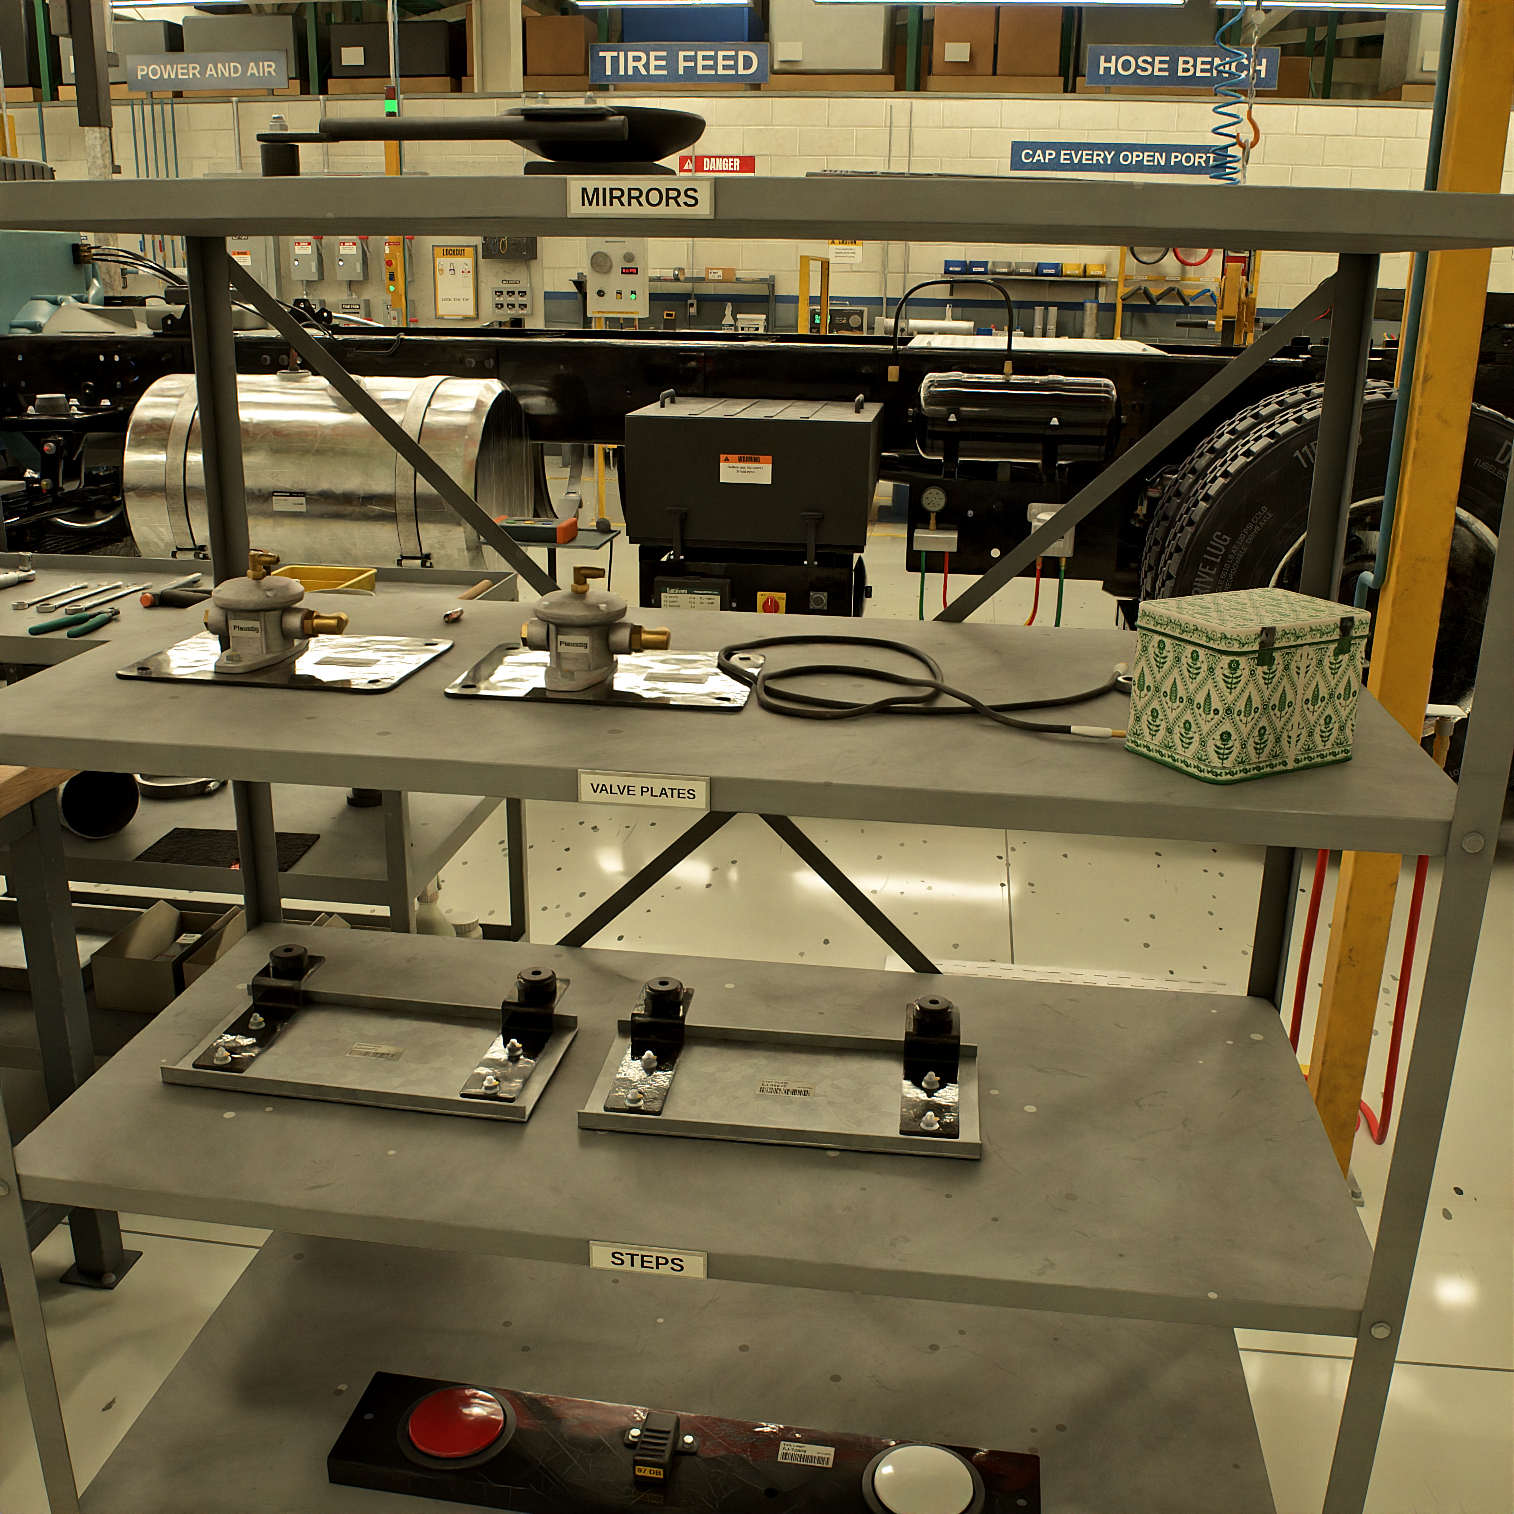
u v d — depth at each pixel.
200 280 1.704
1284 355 4.858
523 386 4.372
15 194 1.109
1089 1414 1.734
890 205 1.028
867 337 4.947
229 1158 1.434
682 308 11.085
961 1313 1.907
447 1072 1.586
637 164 1.282
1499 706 1.071
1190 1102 1.564
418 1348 1.825
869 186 1.027
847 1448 1.633
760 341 4.719
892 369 4.142
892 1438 1.648
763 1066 1.611
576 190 1.051
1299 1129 1.514
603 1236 1.332
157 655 1.489
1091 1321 1.893
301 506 3.880
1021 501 3.821
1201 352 4.892
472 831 2.435
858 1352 1.834
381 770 1.214
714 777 1.176
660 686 1.405
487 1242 1.344
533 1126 1.502
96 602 2.434
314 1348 1.819
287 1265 1.972
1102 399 3.893
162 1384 1.749
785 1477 1.591
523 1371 1.791
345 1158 1.440
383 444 3.841
